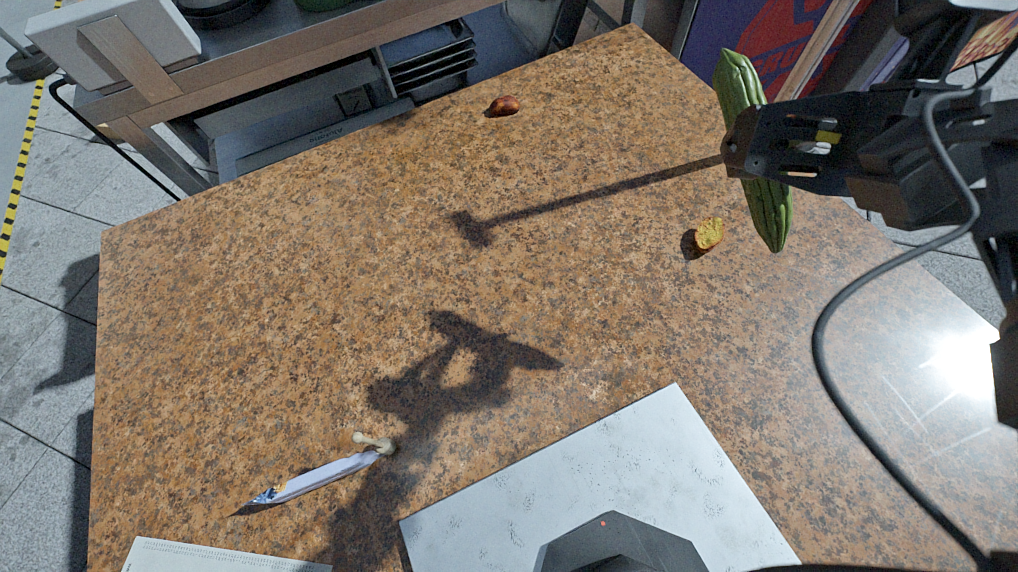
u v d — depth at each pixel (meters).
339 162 0.799
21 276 1.714
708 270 0.608
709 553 0.439
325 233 0.720
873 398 0.505
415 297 0.641
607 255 0.638
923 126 0.174
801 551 0.443
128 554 0.514
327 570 0.482
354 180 0.772
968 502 0.447
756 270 0.600
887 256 0.588
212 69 0.727
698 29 0.972
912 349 0.526
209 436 0.573
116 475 0.561
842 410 0.139
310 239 0.717
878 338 0.537
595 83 0.825
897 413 0.494
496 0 0.837
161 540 0.517
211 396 0.600
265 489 0.532
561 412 0.537
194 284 0.699
